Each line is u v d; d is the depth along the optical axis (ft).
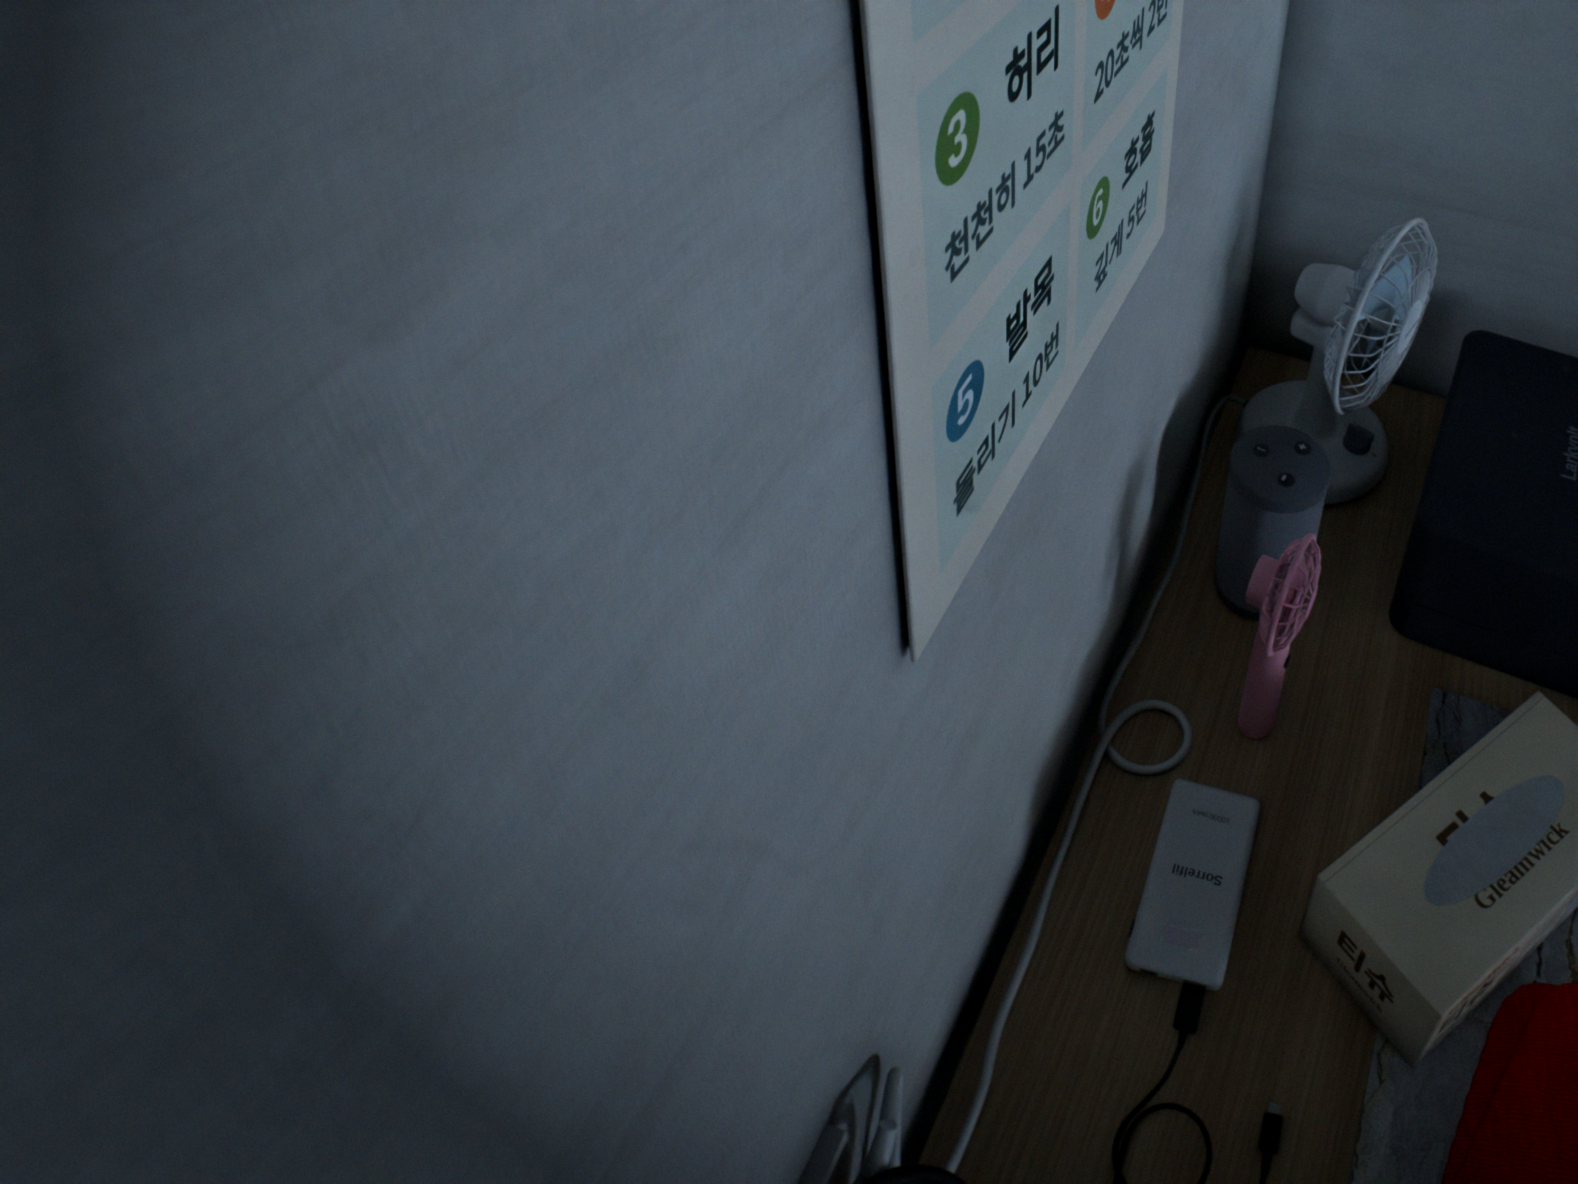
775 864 1.361
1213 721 3.100
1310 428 3.816
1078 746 3.091
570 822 0.936
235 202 0.551
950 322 1.457
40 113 0.475
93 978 0.615
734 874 1.258
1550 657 3.203
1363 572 3.551
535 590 0.841
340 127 0.601
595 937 1.006
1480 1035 2.499
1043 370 1.895
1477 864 2.547
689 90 0.892
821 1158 1.707
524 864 0.886
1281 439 3.250
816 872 1.493
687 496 1.016
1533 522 3.174
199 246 0.539
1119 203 2.115
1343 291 3.501
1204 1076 2.393
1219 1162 2.261
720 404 1.035
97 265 0.503
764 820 1.308
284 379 0.598
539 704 0.869
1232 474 3.162
